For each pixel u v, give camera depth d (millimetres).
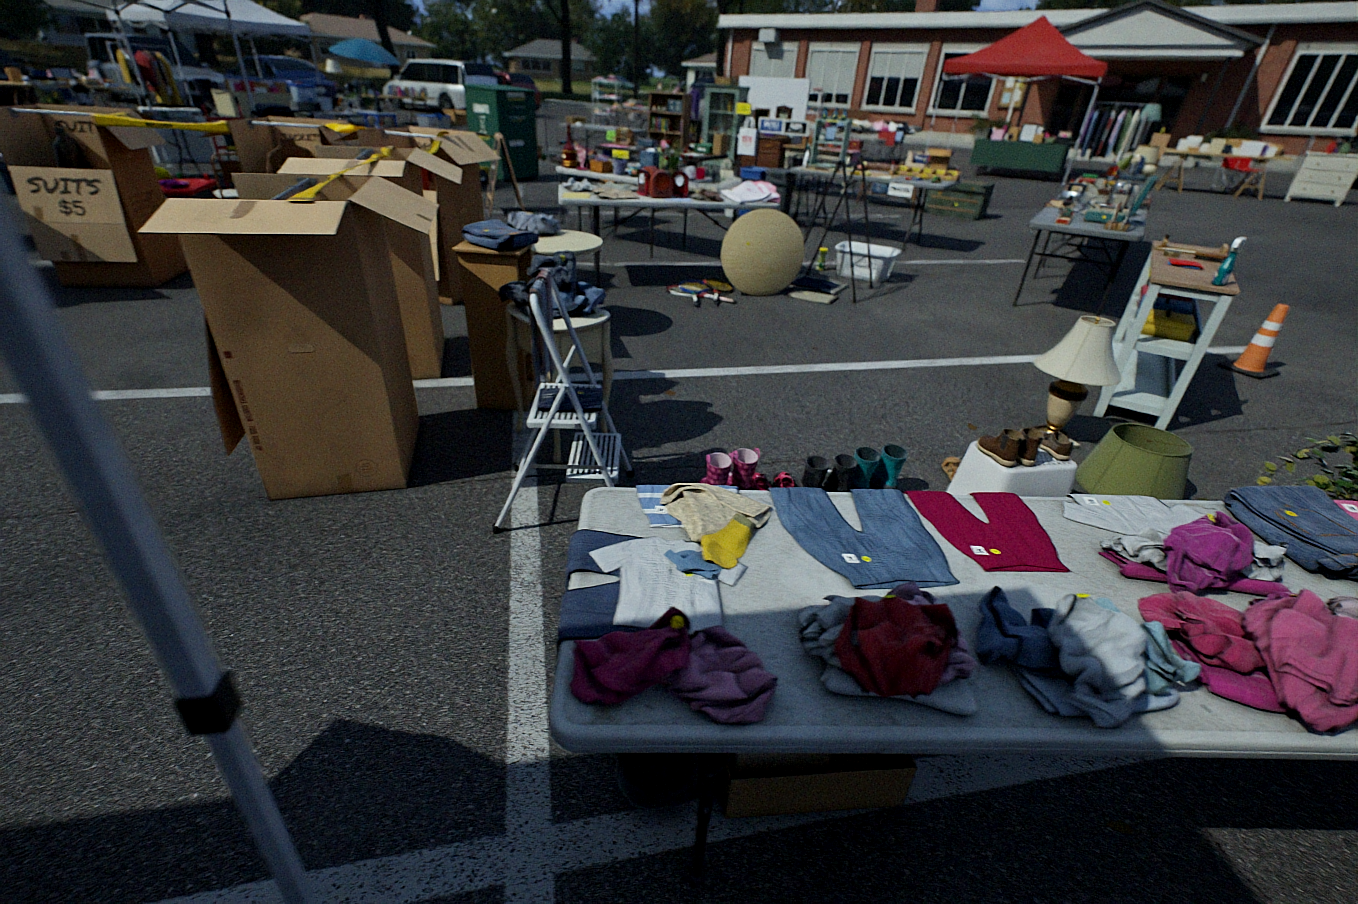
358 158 3265
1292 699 1128
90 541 2342
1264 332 4283
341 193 2640
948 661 1101
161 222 1890
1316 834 1616
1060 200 6116
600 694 1108
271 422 2443
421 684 1861
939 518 1653
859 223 8754
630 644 1178
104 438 545
